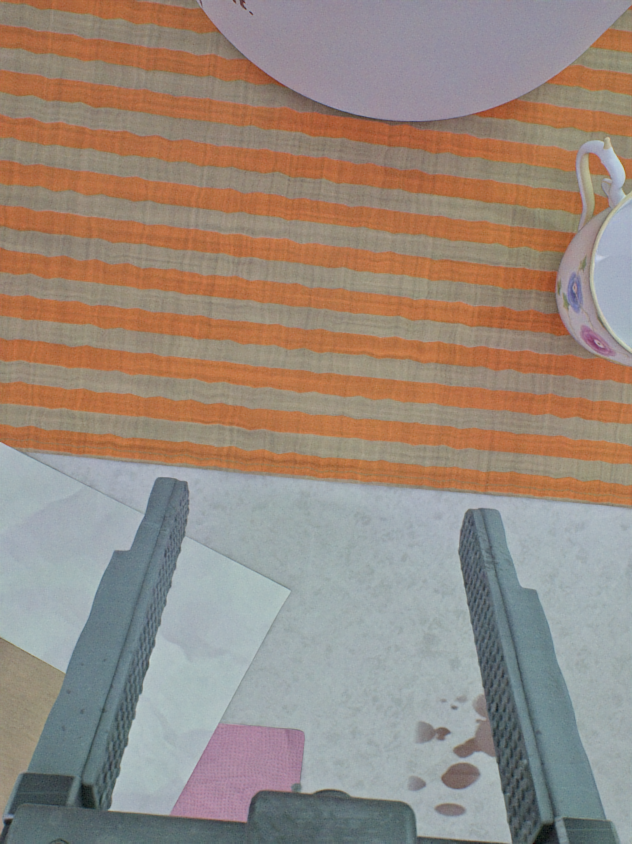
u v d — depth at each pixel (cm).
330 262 39.3
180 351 39.2
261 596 40.2
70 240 38.5
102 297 38.7
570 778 17.5
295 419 39.7
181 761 40.4
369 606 40.8
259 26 31.7
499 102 36.6
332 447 40.0
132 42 38.0
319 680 40.9
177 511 24.6
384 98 34.2
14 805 15.6
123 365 39.0
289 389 39.6
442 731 41.4
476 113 39.3
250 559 40.2
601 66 39.5
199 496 39.8
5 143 38.0
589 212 36.0
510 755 19.1
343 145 39.0
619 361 35.7
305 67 33.2
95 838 14.3
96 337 38.9
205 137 38.5
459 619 41.1
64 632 39.7
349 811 13.1
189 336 39.1
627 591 41.6
